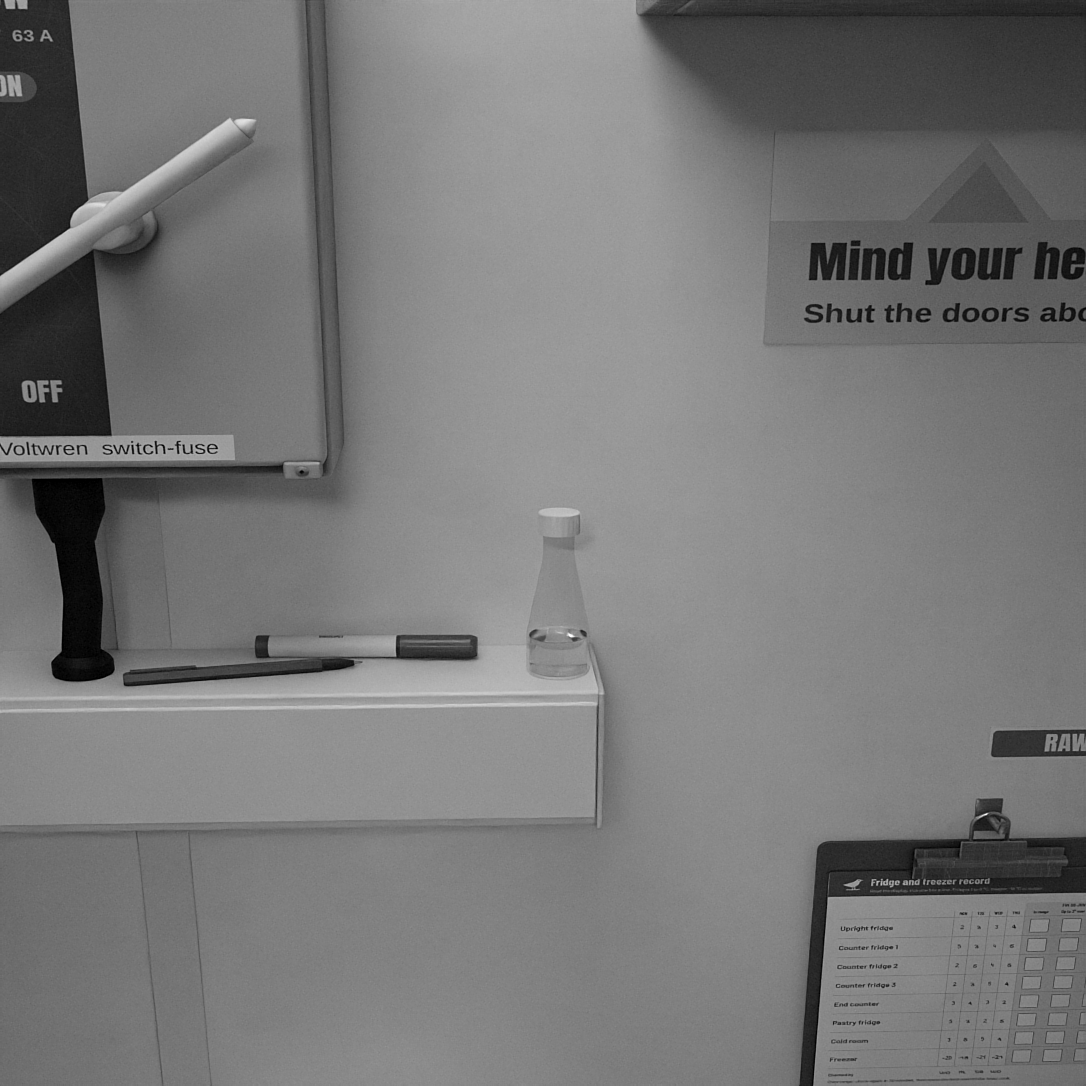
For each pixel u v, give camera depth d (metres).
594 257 0.933
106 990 1.108
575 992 1.121
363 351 0.949
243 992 1.112
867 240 0.933
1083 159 0.920
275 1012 1.119
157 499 0.977
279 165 0.799
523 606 1.013
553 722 0.934
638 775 1.060
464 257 0.931
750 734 1.051
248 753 0.935
